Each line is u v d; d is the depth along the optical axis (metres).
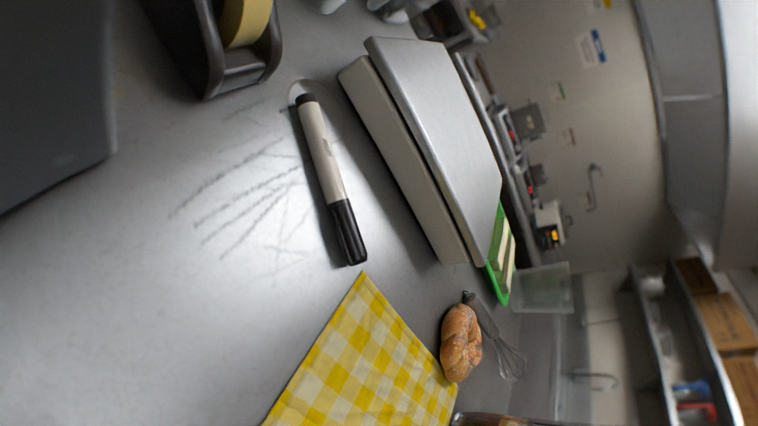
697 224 1.304
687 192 1.389
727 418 0.740
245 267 0.134
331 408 0.153
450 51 1.871
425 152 0.219
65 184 0.072
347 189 0.210
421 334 0.251
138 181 0.097
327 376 0.158
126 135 0.094
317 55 0.210
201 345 0.107
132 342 0.084
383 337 0.207
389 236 0.241
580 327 1.961
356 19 0.275
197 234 0.117
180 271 0.107
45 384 0.053
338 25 0.243
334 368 0.164
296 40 0.193
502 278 0.436
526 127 1.551
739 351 0.862
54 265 0.065
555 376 1.247
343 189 0.183
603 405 1.371
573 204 2.114
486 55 1.769
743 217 0.797
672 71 1.096
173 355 0.096
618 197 1.861
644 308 1.485
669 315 1.520
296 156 0.176
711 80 0.891
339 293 0.183
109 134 0.070
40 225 0.063
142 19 0.098
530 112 1.505
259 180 0.151
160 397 0.086
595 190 1.941
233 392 0.112
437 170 0.224
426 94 0.232
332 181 0.178
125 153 0.093
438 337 0.275
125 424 0.071
